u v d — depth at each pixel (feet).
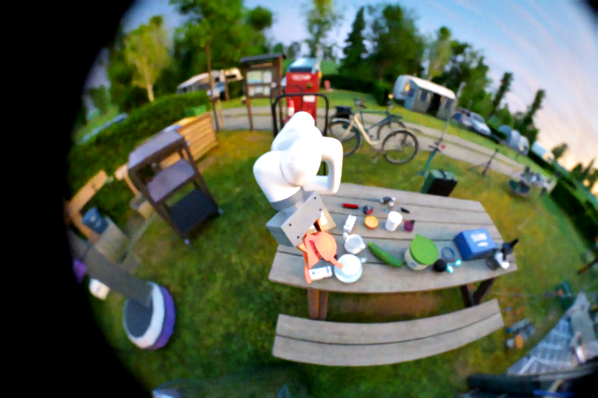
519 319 2.894
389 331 2.125
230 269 3.413
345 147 10.471
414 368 2.246
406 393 1.725
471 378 1.706
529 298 3.477
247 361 1.767
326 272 1.901
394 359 1.715
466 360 2.246
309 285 1.810
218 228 4.248
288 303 3.238
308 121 1.261
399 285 1.997
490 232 3.071
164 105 4.002
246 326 2.421
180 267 2.716
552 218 9.021
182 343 1.241
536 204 10.382
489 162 9.983
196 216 3.689
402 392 1.757
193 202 4.042
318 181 2.020
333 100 25.899
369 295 3.820
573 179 68.483
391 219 2.581
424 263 1.928
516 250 5.565
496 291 3.928
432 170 4.413
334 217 2.789
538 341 1.919
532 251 5.556
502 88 96.706
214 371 1.187
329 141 1.532
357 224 2.755
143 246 2.320
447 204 3.633
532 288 3.818
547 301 3.125
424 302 3.755
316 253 1.148
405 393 1.729
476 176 11.112
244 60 6.590
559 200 11.782
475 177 11.035
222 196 5.380
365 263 2.215
